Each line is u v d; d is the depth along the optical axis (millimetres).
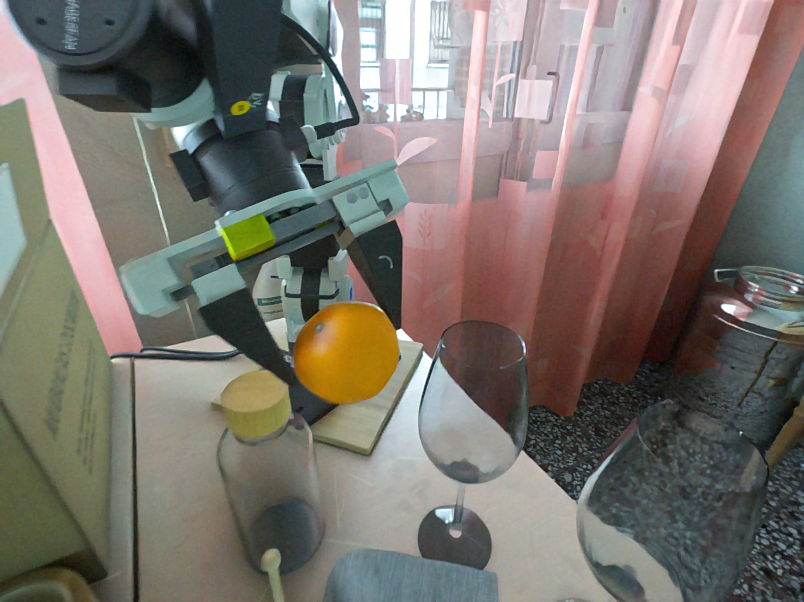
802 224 1420
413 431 511
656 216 1362
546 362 1475
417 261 900
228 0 146
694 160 1255
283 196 221
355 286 917
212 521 407
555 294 1336
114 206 759
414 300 950
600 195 1171
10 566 311
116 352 694
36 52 152
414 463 470
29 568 320
